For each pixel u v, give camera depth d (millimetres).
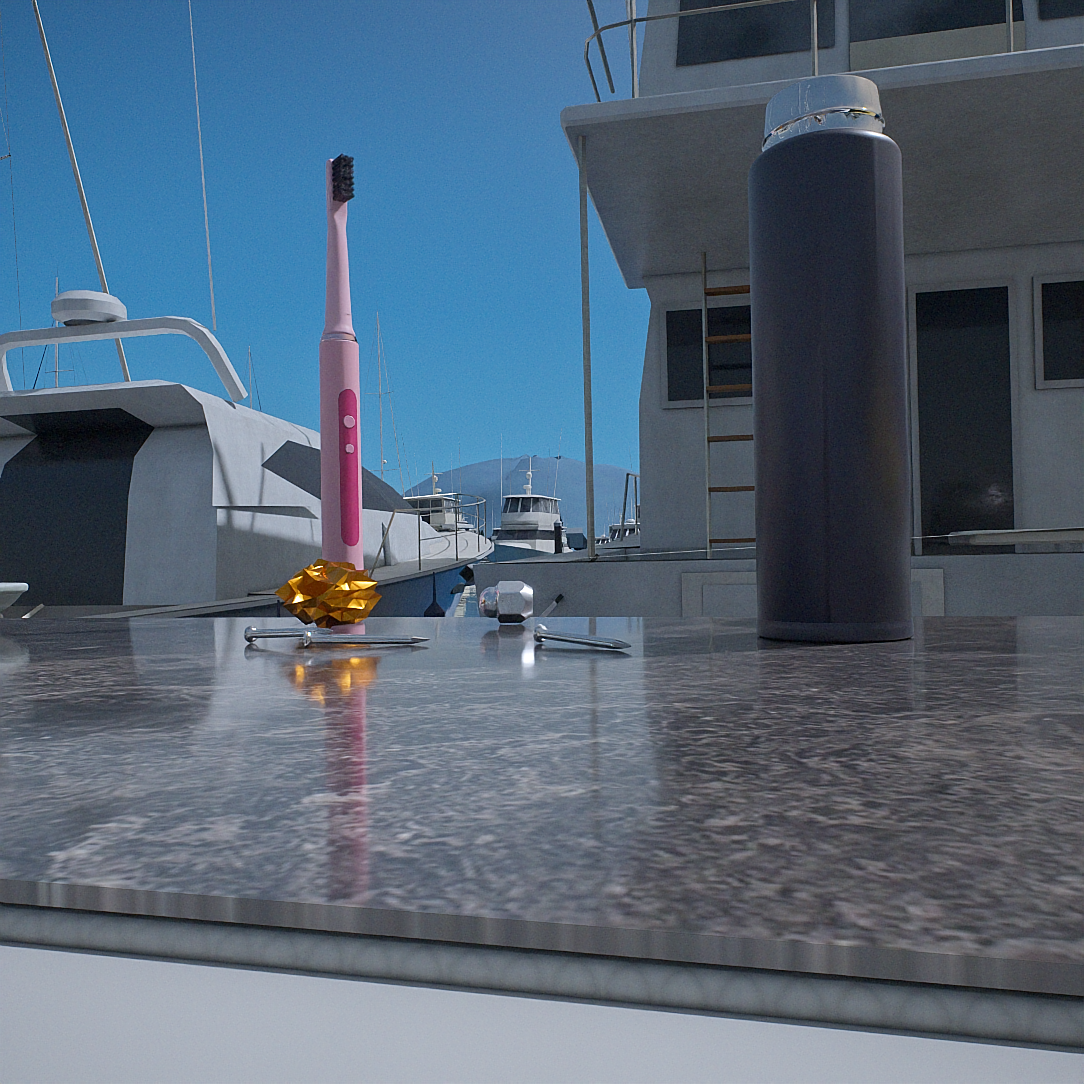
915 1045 80
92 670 309
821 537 351
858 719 196
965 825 121
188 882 105
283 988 93
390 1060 79
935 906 94
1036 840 114
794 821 124
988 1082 74
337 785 148
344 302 516
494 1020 85
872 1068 76
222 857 114
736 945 88
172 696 247
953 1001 82
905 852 111
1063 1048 79
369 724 201
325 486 511
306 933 99
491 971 92
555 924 92
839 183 349
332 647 371
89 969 98
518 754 168
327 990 92
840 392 349
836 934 88
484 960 92
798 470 355
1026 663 281
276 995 91
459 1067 78
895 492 354
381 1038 83
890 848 112
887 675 261
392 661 318
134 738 190
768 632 368
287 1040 83
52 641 423
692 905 96
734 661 300
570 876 105
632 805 133
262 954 97
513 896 99
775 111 371
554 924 92
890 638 350
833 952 86
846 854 111
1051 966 81
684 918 92
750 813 128
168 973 96
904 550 357
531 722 200
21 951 103
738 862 108
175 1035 84
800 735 181
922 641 350
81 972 97
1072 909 93
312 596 439
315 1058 80
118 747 182
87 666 321
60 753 177
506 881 104
